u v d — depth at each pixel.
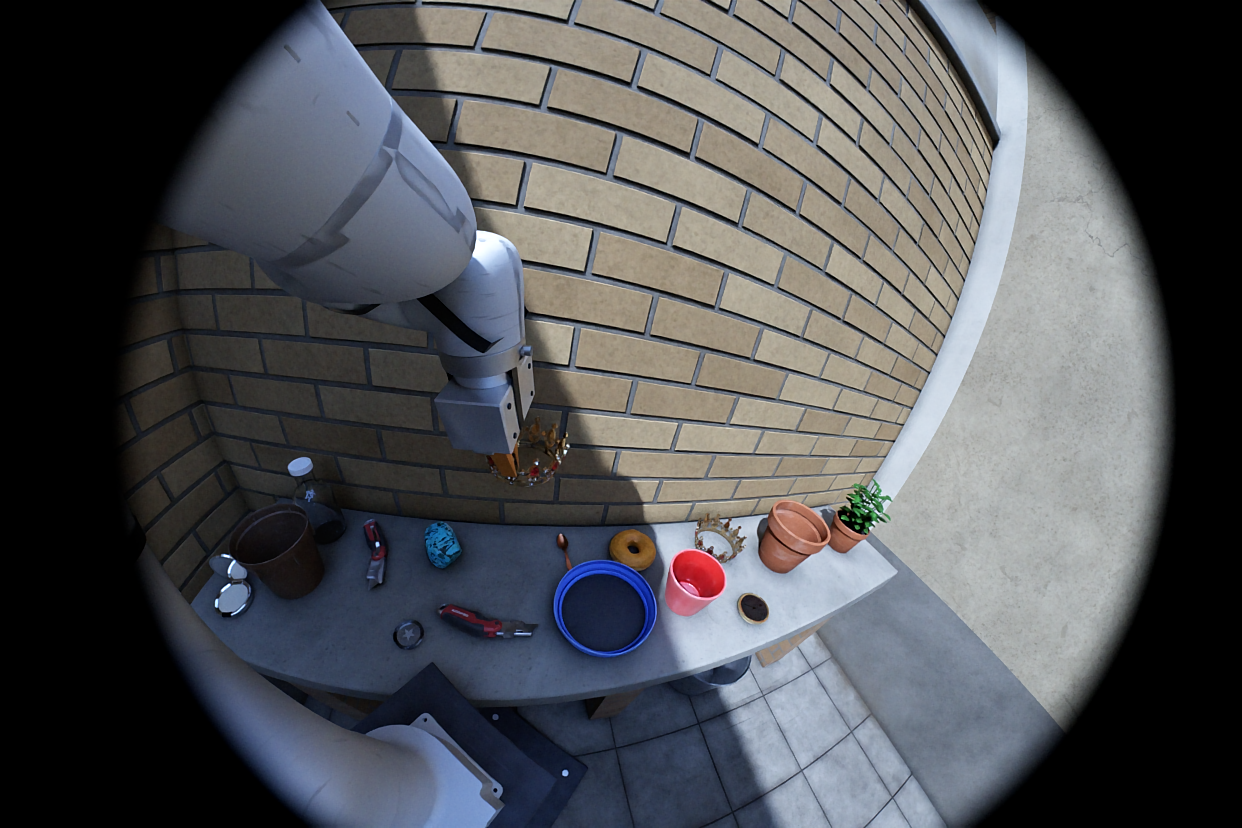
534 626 0.363
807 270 0.466
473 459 0.456
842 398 0.658
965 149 0.401
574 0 0.179
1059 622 0.248
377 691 0.198
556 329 0.402
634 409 0.501
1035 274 0.403
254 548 0.209
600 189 0.327
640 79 0.260
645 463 0.566
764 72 0.279
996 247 0.502
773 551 0.565
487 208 0.301
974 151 0.406
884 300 0.554
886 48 0.254
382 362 0.339
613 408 0.490
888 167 0.395
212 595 0.142
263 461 0.315
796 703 0.721
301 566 0.238
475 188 0.282
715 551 0.612
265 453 0.312
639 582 0.477
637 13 0.205
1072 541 0.285
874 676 0.709
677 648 0.384
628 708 0.673
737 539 0.664
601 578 0.482
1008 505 0.478
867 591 0.546
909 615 0.681
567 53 0.221
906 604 0.705
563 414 0.471
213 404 0.236
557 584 0.448
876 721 0.614
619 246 0.372
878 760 0.473
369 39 0.125
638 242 0.377
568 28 0.201
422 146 0.066
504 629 0.335
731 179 0.361
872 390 0.690
